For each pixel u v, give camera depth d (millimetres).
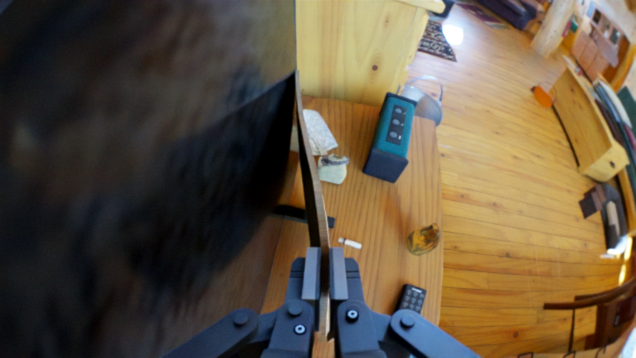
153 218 80
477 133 1340
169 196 89
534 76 1846
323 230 120
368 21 458
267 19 142
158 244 85
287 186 372
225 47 103
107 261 58
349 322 73
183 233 104
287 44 204
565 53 2747
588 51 2089
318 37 522
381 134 473
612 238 891
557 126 1489
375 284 422
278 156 272
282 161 300
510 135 1361
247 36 122
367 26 470
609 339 290
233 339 66
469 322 847
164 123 77
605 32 1270
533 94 1660
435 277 427
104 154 53
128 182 64
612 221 984
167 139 81
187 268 111
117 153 58
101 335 52
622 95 1050
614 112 1115
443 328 843
